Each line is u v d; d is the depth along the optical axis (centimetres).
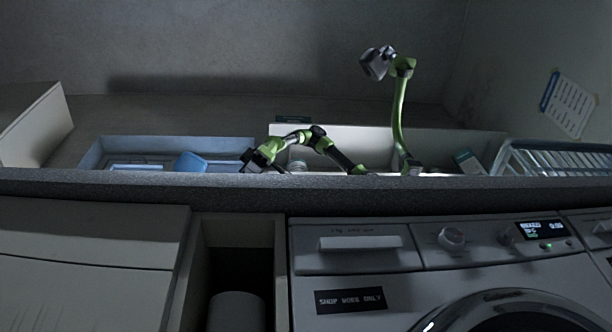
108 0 182.7
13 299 38.7
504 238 54.8
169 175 58.6
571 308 39.7
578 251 54.6
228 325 49.5
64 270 44.4
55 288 41.7
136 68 210.9
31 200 55.1
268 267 71.5
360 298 46.8
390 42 211.9
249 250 67.7
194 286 52.4
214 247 66.6
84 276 44.2
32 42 190.7
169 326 41.9
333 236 55.9
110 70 209.8
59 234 49.8
